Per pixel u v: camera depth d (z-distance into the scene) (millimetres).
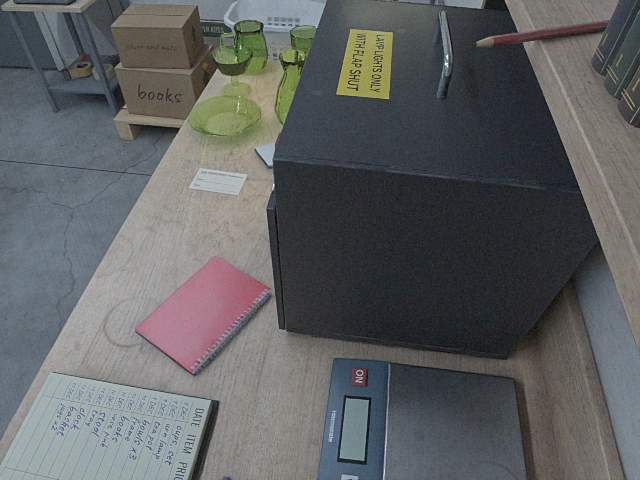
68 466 444
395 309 482
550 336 527
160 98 2149
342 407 491
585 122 247
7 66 2874
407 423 467
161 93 2126
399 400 483
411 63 455
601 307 455
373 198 363
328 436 471
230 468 461
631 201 204
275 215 399
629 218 196
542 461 467
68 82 2428
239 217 706
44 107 2537
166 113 2214
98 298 600
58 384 502
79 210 1972
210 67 2235
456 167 343
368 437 465
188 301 592
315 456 471
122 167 2174
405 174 339
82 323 574
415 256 410
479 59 464
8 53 2781
